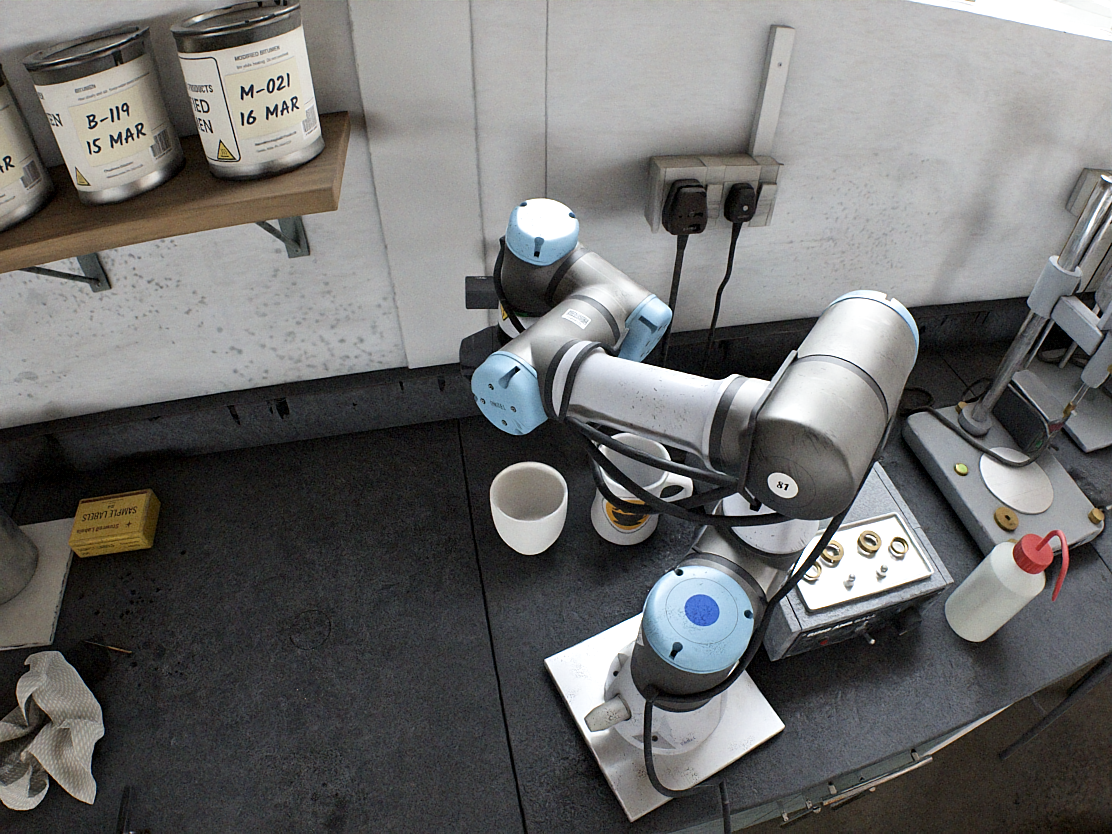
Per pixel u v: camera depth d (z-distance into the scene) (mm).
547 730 614
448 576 741
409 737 602
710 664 456
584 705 621
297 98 466
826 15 633
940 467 821
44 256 436
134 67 417
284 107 459
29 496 784
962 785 1264
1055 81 739
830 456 314
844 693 640
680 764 577
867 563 656
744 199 723
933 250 936
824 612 616
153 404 806
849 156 780
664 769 574
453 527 791
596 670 648
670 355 933
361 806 548
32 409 757
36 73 379
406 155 654
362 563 748
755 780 576
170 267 678
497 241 767
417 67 588
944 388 1006
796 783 572
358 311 792
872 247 905
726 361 969
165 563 728
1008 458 827
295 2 435
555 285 526
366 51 564
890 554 664
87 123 412
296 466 852
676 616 479
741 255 865
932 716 615
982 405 842
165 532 761
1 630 625
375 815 543
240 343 780
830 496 325
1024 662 653
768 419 331
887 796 1263
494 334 658
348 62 574
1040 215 928
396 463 863
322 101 595
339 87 590
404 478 844
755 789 570
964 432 868
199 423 818
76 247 441
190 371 790
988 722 1372
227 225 470
